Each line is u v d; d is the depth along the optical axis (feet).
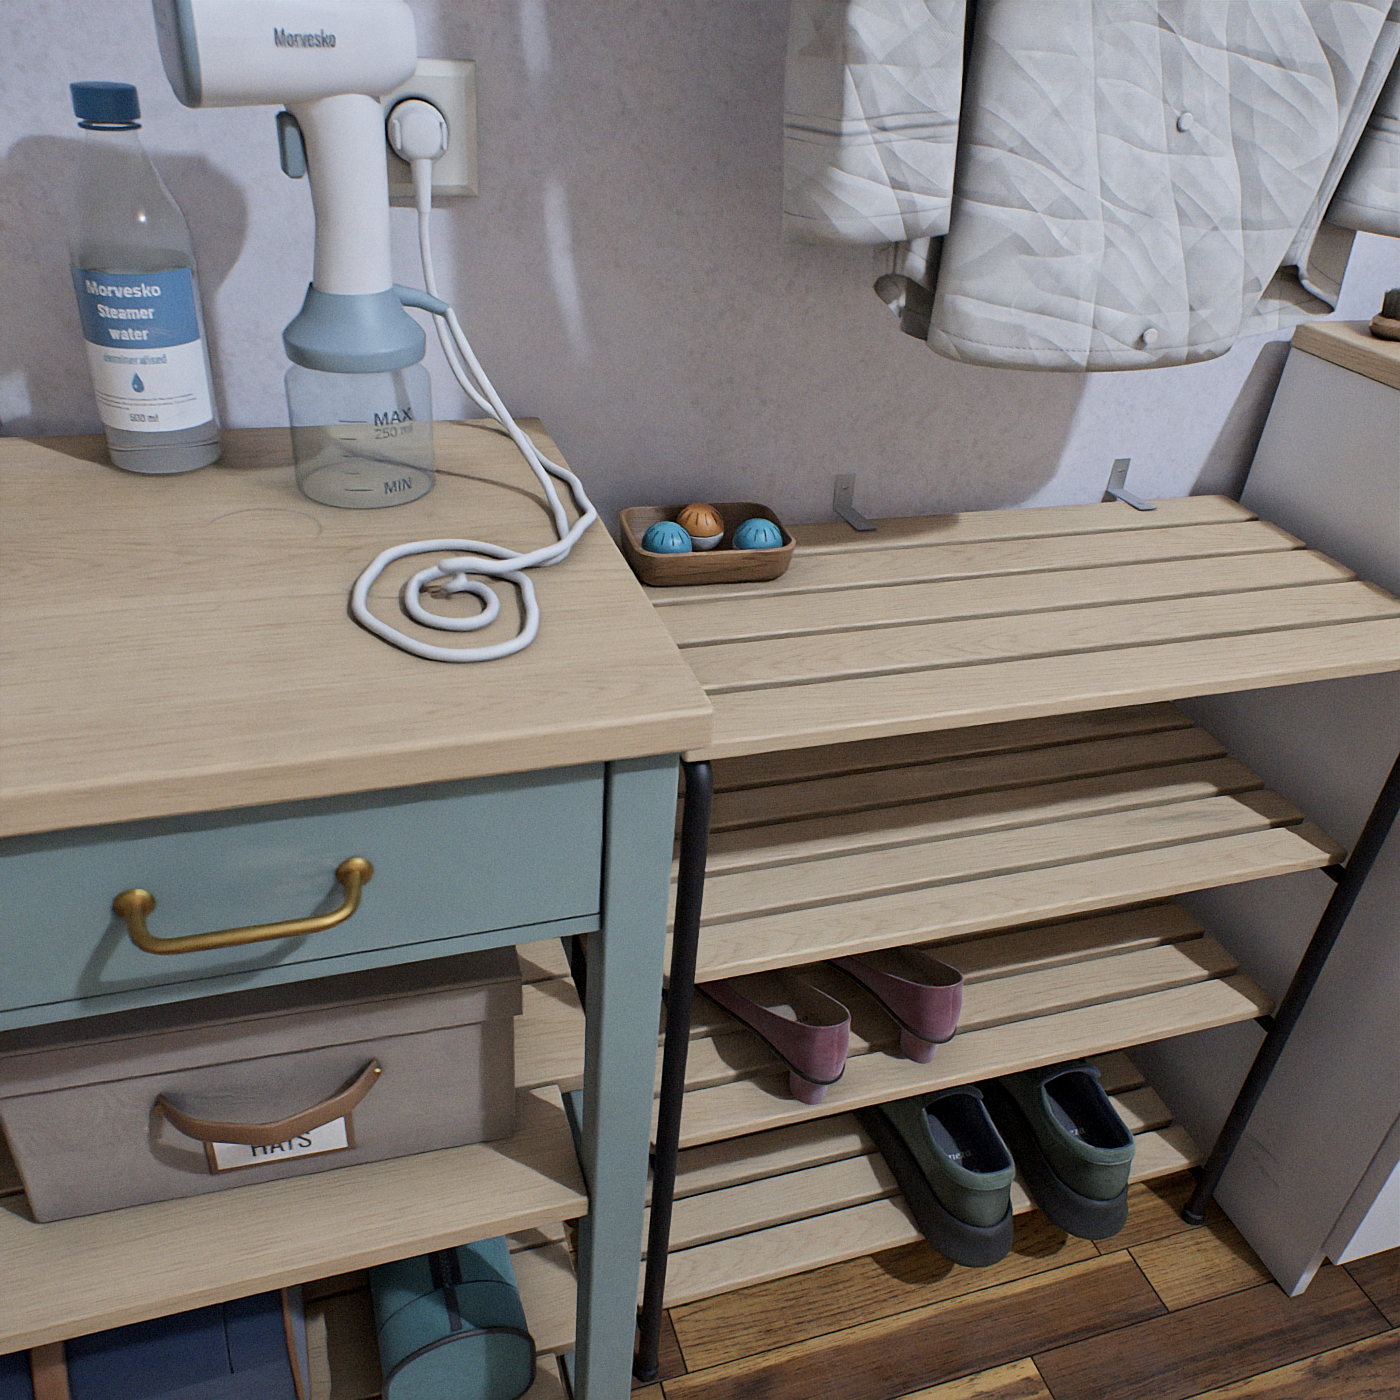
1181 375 3.512
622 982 2.153
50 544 2.153
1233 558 3.274
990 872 3.187
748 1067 3.328
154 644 1.886
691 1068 3.310
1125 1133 3.746
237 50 1.863
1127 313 2.454
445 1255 3.142
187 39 1.815
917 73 2.065
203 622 1.954
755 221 2.886
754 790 3.407
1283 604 3.048
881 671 2.640
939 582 3.025
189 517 2.288
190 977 1.859
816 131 2.113
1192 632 2.884
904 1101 3.868
